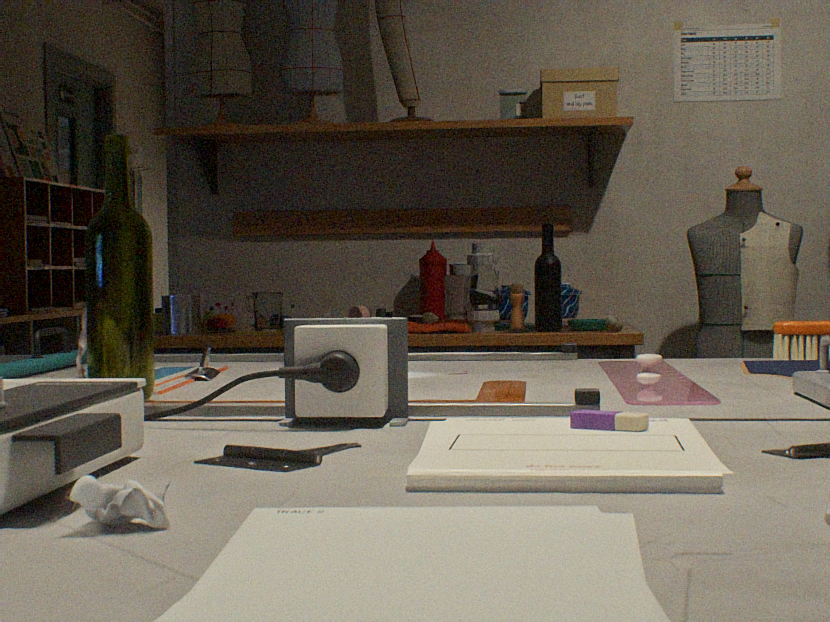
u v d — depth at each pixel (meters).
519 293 3.418
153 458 1.073
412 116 3.703
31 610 0.599
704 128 3.803
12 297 5.169
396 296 3.909
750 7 3.780
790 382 1.669
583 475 0.887
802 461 1.013
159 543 0.741
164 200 8.298
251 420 1.353
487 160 3.869
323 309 3.932
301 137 3.796
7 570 0.679
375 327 1.248
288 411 1.302
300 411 1.258
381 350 1.248
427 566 0.663
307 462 1.022
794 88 3.774
